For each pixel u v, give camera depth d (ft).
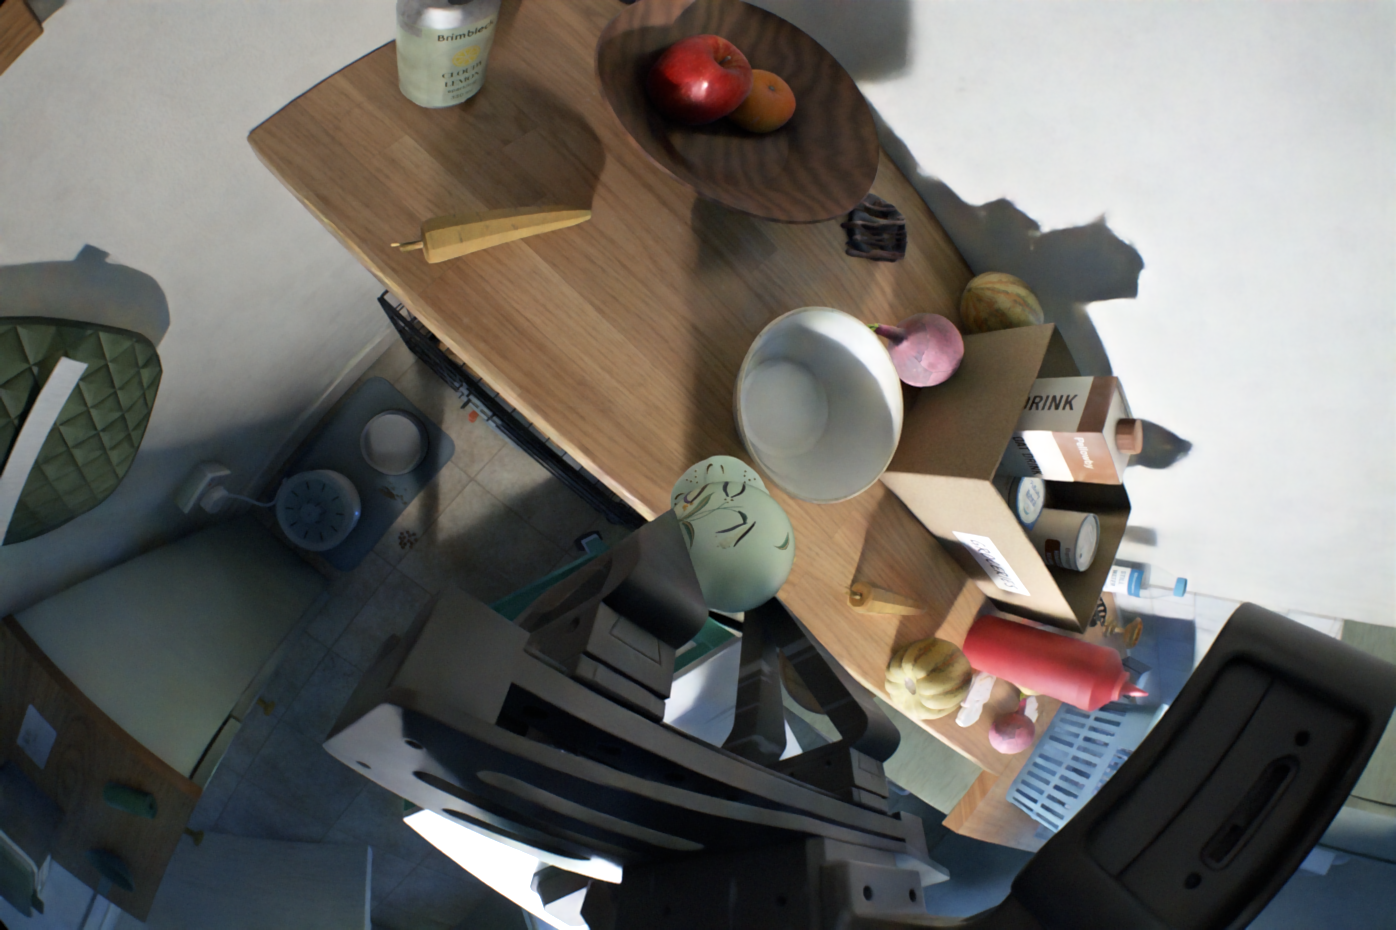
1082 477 1.217
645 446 1.196
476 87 0.870
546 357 1.078
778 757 0.471
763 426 1.307
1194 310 1.149
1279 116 0.474
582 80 1.036
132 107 0.317
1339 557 1.092
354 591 3.299
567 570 3.420
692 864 0.222
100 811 0.528
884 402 1.293
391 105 0.834
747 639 0.559
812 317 1.156
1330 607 1.239
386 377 3.352
